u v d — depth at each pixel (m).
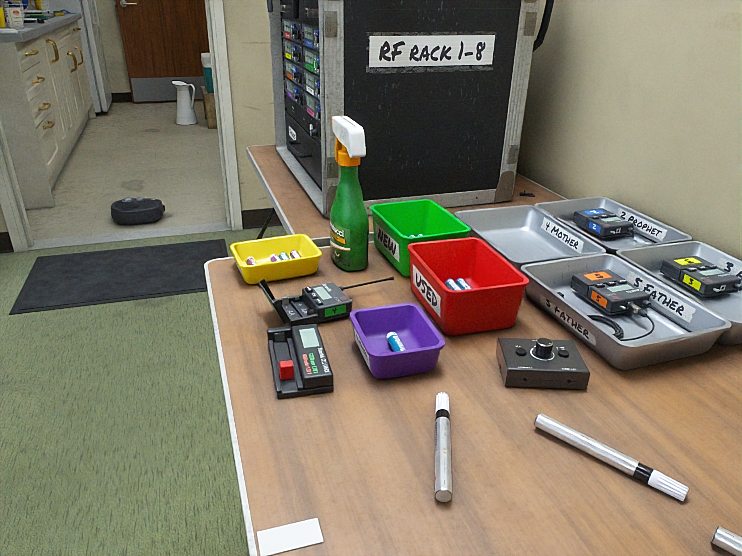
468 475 0.524
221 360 0.679
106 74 5.860
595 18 1.094
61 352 1.978
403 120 1.058
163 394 1.783
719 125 0.872
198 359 1.953
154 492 1.437
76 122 4.345
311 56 1.130
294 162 1.412
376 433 0.571
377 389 0.634
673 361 0.692
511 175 1.178
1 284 2.418
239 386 0.635
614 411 0.607
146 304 2.284
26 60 3.080
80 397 1.764
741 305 0.813
